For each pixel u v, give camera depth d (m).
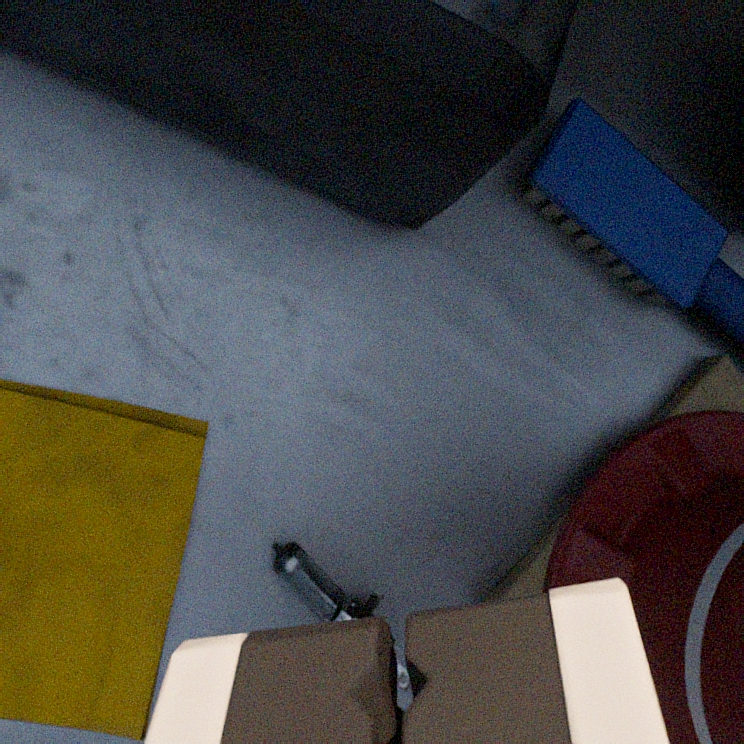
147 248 0.476
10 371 0.460
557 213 0.514
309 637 0.062
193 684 0.060
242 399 0.485
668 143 0.545
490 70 0.336
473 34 0.330
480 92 0.340
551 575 0.492
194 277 0.481
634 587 0.474
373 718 0.060
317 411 0.493
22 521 0.452
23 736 0.456
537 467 0.520
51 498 0.456
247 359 0.486
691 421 0.511
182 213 0.481
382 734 0.061
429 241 0.510
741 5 0.559
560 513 0.522
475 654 0.057
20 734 0.456
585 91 0.534
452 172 0.402
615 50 0.539
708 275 0.510
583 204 0.492
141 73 0.422
